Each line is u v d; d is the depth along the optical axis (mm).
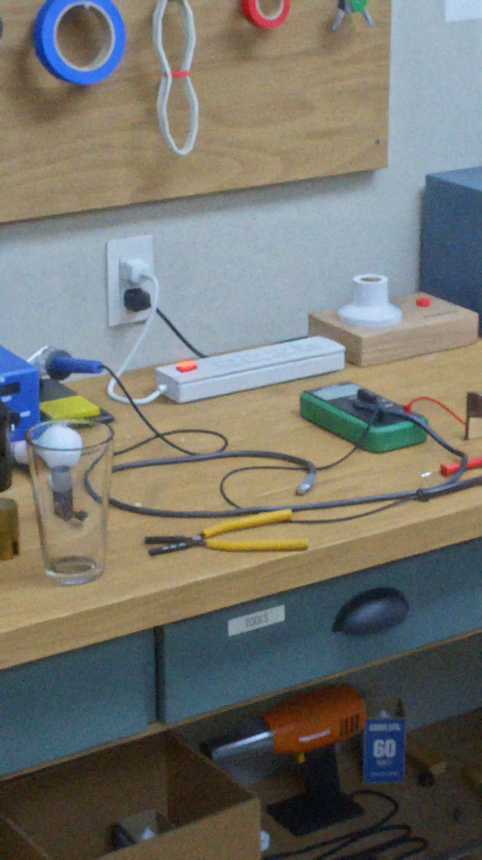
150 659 1886
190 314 2484
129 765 2479
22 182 2256
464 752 2831
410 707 2939
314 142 2473
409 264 2665
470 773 2735
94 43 2252
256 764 2796
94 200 2318
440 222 2599
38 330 2365
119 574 1833
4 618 1741
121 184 2332
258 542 1882
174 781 2509
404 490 2041
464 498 2019
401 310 2507
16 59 2203
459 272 2583
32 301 2347
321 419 2224
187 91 2307
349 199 2571
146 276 2368
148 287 2429
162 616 1812
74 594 1790
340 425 2190
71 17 2225
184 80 2303
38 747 1823
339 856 2565
